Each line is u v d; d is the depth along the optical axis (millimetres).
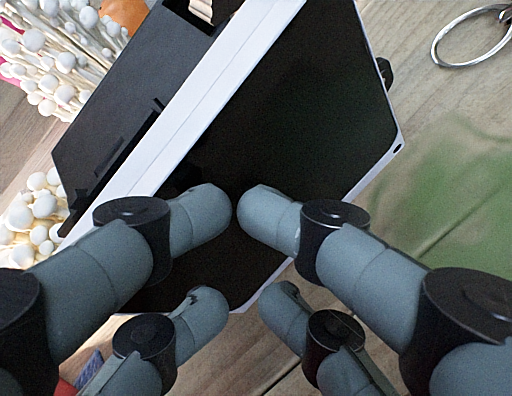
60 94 232
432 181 168
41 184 240
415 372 50
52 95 248
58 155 164
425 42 193
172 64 132
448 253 155
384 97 140
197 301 98
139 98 139
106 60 248
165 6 153
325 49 103
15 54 223
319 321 93
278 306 101
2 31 229
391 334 53
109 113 149
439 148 171
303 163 136
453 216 158
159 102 134
